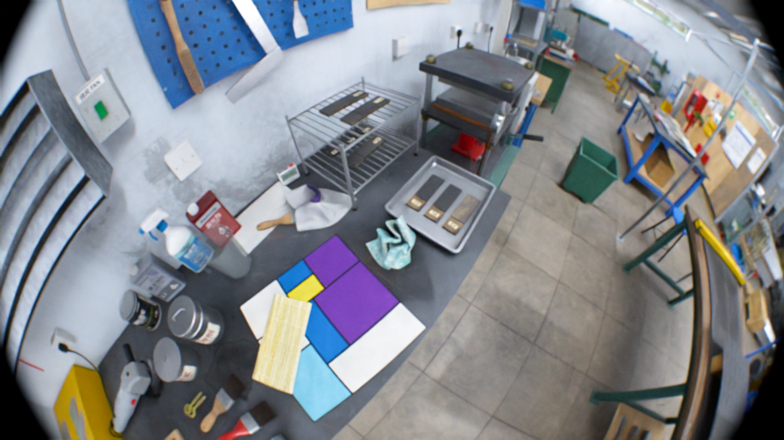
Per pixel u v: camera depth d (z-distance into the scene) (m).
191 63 0.340
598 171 1.457
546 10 1.334
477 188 0.793
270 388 0.420
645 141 1.917
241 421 0.342
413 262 0.637
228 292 0.568
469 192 0.782
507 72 0.818
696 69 3.118
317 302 0.565
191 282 0.574
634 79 2.454
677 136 1.289
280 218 0.712
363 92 0.719
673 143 1.198
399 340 0.508
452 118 0.984
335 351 0.490
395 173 0.845
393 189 0.798
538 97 1.298
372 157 0.899
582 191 1.684
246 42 0.460
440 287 0.591
